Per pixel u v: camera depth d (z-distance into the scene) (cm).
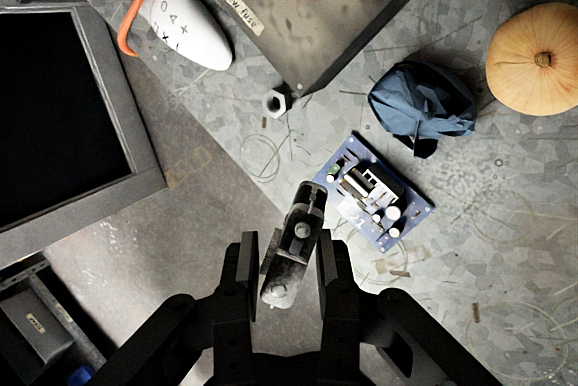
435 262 53.4
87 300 236.5
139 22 62.0
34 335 220.4
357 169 51.2
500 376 54.1
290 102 55.1
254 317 19.6
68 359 239.1
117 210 164.4
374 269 57.3
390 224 53.6
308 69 46.0
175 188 185.3
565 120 43.2
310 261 166.2
